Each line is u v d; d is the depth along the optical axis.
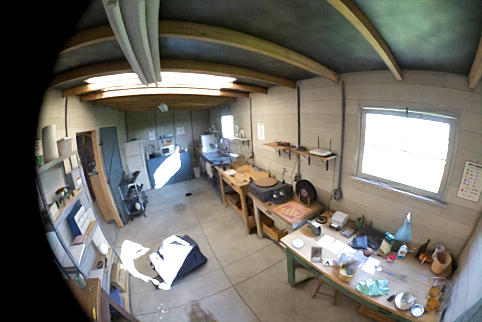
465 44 0.302
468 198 0.679
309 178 1.963
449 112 0.739
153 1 0.165
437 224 0.899
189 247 1.550
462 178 0.722
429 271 0.738
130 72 0.849
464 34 0.249
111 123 1.997
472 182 0.651
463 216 0.709
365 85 1.212
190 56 0.939
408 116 1.009
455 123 0.722
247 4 0.463
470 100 0.575
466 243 0.653
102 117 1.511
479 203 0.595
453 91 0.669
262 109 2.442
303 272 1.710
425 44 0.507
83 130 0.853
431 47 0.503
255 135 2.747
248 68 1.384
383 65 0.969
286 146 2.010
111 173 1.758
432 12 0.264
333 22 0.588
